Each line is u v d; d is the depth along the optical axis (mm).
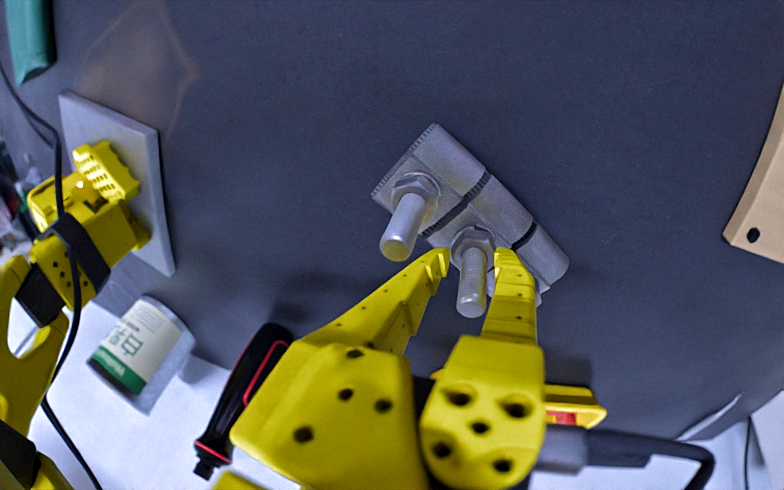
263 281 234
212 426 189
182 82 135
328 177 160
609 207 131
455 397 51
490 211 120
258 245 208
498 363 53
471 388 50
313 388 55
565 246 152
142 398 267
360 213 171
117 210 156
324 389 55
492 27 96
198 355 411
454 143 111
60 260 114
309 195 170
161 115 152
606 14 77
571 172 126
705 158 96
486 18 94
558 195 135
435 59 110
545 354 212
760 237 94
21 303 90
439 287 193
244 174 171
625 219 131
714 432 257
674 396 216
